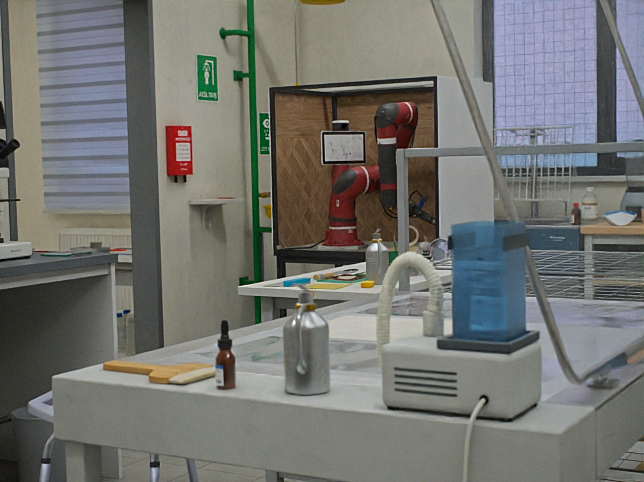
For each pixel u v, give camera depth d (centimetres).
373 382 171.7
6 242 404.1
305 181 553.2
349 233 521.1
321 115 565.1
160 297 559.1
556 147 277.8
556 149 277.8
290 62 667.2
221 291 607.6
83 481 182.0
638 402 172.7
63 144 788.7
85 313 427.3
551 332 155.3
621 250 576.3
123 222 760.4
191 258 582.9
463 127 498.6
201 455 167.7
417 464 148.6
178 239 572.7
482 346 144.1
